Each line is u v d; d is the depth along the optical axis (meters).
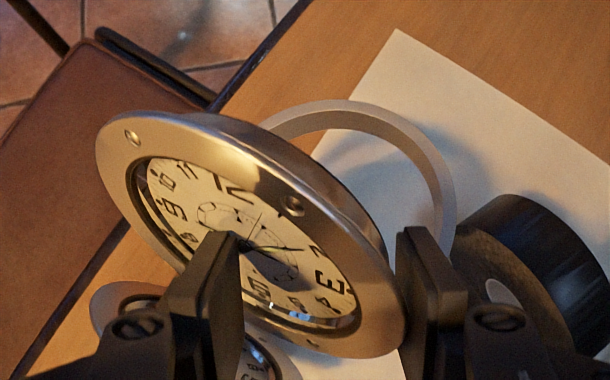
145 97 0.532
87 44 0.553
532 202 0.189
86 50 0.548
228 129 0.097
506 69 0.279
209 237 0.117
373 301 0.100
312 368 0.236
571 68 0.282
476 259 0.210
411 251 0.108
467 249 0.213
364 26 0.281
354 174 0.259
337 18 0.281
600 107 0.276
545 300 0.170
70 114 0.522
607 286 0.167
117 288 0.189
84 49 0.548
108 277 0.242
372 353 0.124
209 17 1.082
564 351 0.077
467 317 0.081
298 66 0.273
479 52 0.280
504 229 0.184
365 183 0.259
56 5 1.079
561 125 0.272
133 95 0.531
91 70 0.539
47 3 1.080
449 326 0.087
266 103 0.267
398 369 0.237
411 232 0.116
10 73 1.034
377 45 0.278
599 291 0.167
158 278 0.243
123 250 0.246
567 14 0.291
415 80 0.274
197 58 1.056
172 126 0.089
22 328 0.469
